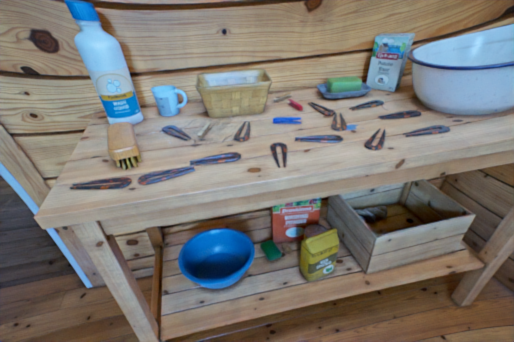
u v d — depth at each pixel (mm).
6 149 880
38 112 847
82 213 508
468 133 661
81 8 648
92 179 581
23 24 750
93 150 678
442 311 1128
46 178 970
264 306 897
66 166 624
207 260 1046
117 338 1097
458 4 938
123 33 778
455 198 1336
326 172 573
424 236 928
